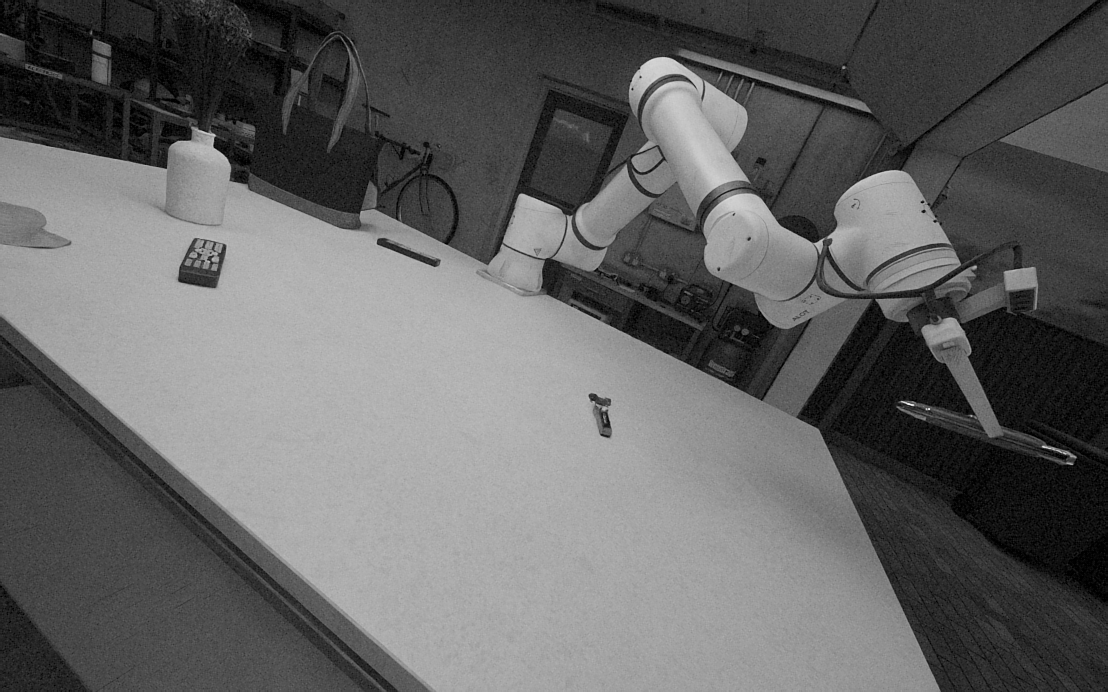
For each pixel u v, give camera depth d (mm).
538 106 3757
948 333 513
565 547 468
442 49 3866
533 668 336
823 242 654
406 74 4038
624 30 3308
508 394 749
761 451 973
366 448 490
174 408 436
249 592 909
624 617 413
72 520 905
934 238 558
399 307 928
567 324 1342
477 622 353
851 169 2953
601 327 1482
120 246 701
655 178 1163
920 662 519
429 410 610
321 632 354
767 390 2804
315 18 3779
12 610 925
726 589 506
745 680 401
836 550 691
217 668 776
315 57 1236
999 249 502
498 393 738
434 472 497
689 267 3438
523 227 1422
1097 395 3789
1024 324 3879
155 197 970
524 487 534
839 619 535
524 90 3665
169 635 792
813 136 2997
